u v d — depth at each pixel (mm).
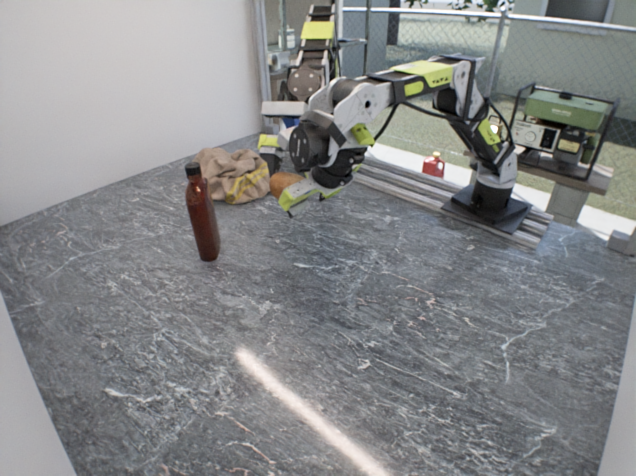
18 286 713
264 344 592
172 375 542
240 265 767
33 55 831
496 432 457
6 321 581
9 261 786
